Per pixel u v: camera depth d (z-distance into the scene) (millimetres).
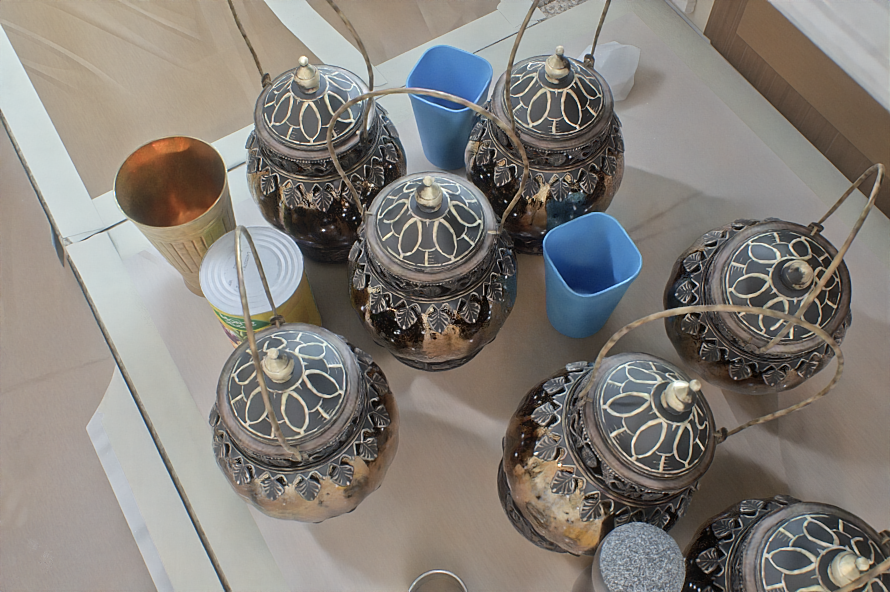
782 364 584
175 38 911
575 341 719
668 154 806
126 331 728
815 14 297
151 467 747
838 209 775
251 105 842
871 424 683
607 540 492
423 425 687
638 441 504
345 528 651
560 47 593
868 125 741
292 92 615
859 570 440
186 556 713
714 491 660
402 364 712
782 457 672
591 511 526
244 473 548
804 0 299
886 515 650
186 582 705
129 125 831
